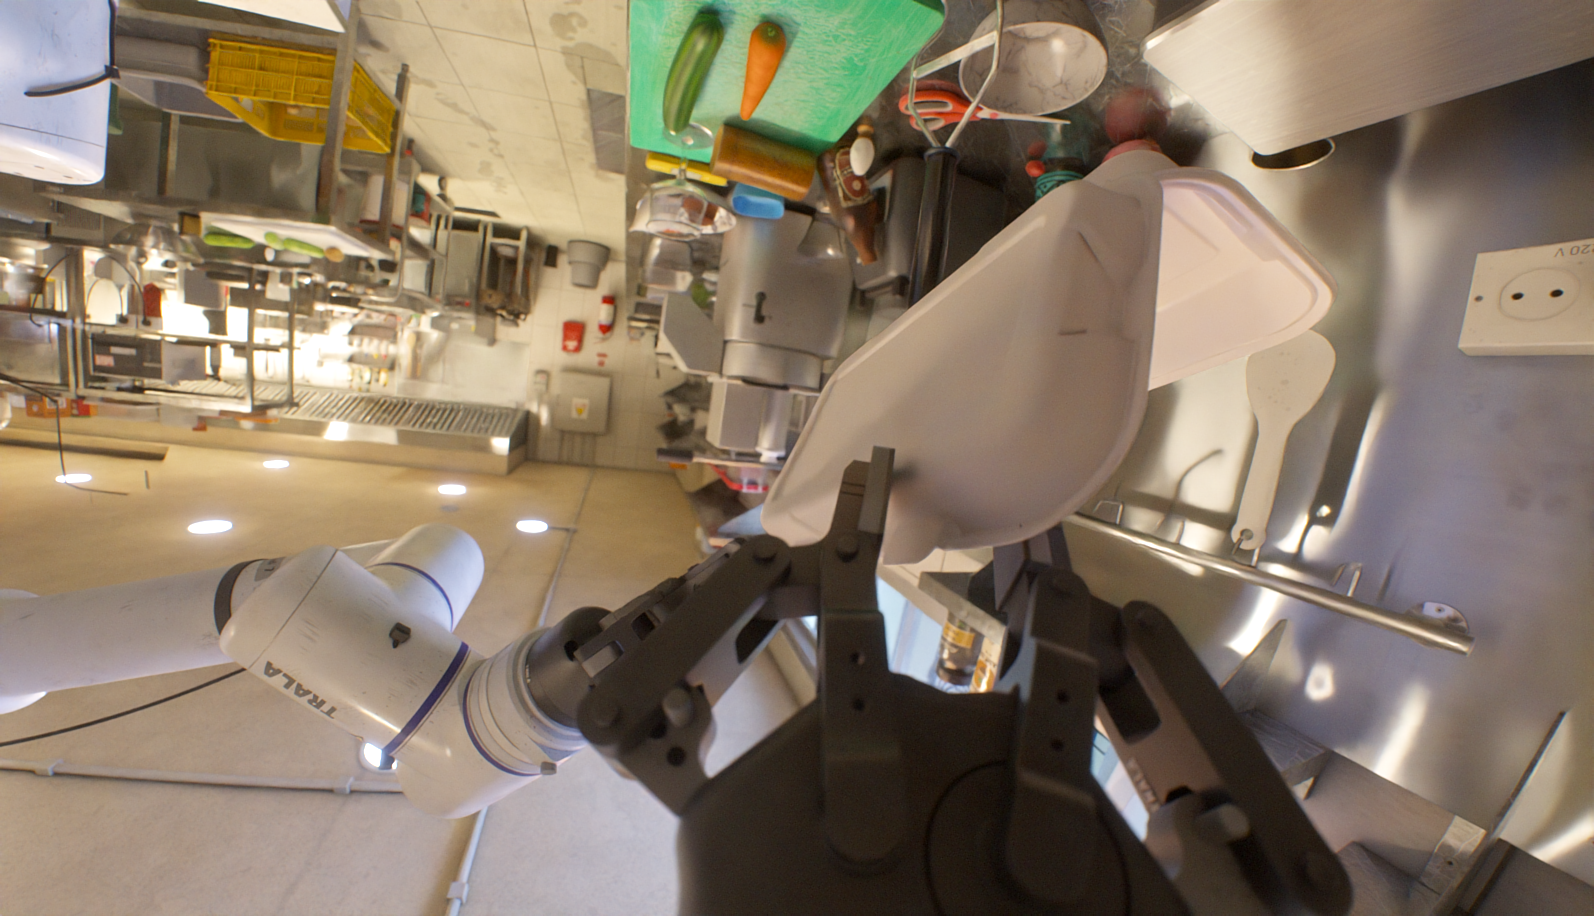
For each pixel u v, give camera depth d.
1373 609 0.293
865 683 0.080
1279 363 0.351
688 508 3.987
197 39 1.219
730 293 0.980
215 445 3.377
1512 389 0.252
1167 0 0.271
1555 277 0.218
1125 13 0.344
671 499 4.214
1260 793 0.063
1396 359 0.319
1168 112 0.448
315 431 3.604
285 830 0.765
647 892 0.826
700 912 0.060
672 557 2.783
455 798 0.321
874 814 0.062
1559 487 0.227
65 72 0.284
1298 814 0.060
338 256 1.628
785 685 1.649
